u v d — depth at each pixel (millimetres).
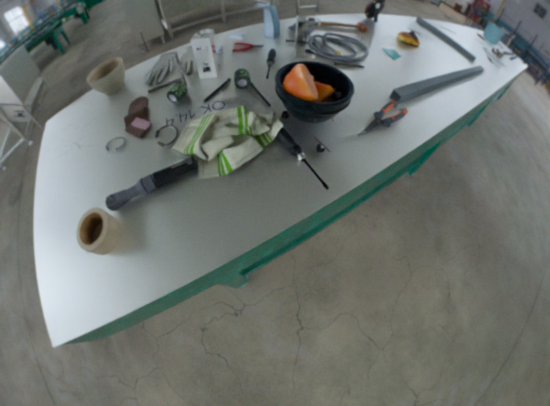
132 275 398
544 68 2758
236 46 771
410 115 606
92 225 428
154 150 535
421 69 761
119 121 593
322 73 538
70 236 428
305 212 462
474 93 735
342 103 447
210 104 606
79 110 644
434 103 650
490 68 975
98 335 419
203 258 419
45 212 454
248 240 436
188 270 408
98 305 363
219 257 421
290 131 557
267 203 470
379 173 544
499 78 921
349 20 969
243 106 587
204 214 459
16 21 5003
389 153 533
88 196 477
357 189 545
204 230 444
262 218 456
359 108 605
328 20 943
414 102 639
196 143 496
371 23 982
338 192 482
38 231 427
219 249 428
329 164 514
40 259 393
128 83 690
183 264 413
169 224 448
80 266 397
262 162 515
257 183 491
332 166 511
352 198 611
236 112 581
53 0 7481
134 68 741
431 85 641
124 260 411
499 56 1227
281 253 961
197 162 496
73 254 408
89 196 477
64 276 382
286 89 464
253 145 504
